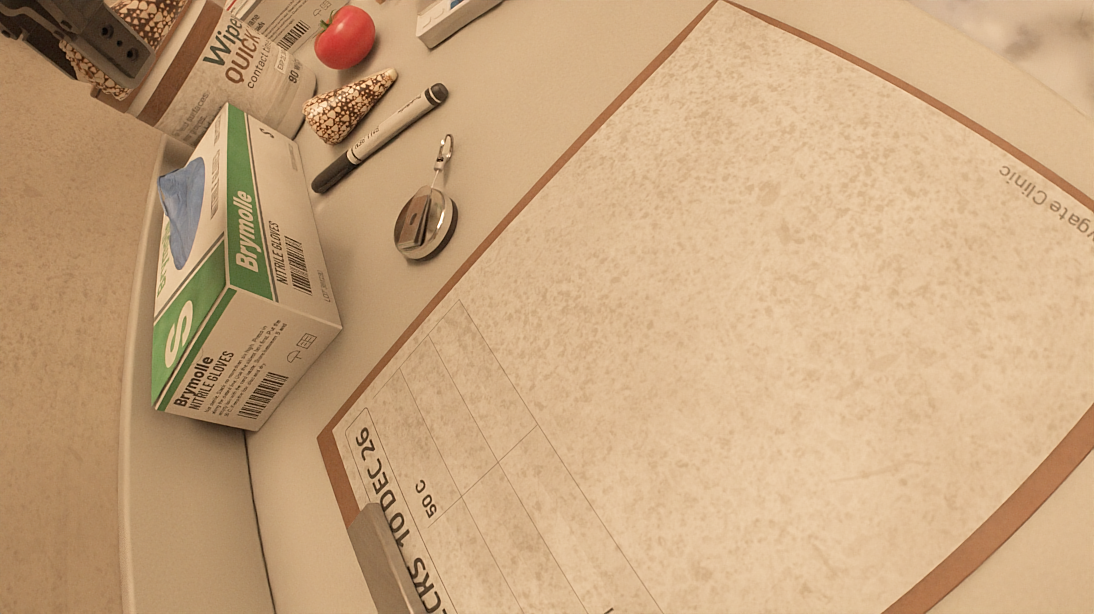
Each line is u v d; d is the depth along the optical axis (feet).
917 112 0.493
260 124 1.319
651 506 0.548
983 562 0.354
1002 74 0.451
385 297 0.947
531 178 0.824
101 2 0.454
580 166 0.752
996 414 0.379
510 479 0.661
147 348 1.024
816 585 0.428
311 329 0.958
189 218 1.023
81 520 0.726
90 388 0.899
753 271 0.562
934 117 0.480
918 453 0.413
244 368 0.942
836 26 0.593
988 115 0.454
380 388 0.858
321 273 1.068
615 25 0.828
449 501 0.706
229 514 0.945
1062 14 0.873
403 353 0.849
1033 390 0.364
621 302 0.647
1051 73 0.877
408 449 0.780
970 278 0.424
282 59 1.386
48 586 0.608
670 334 0.598
